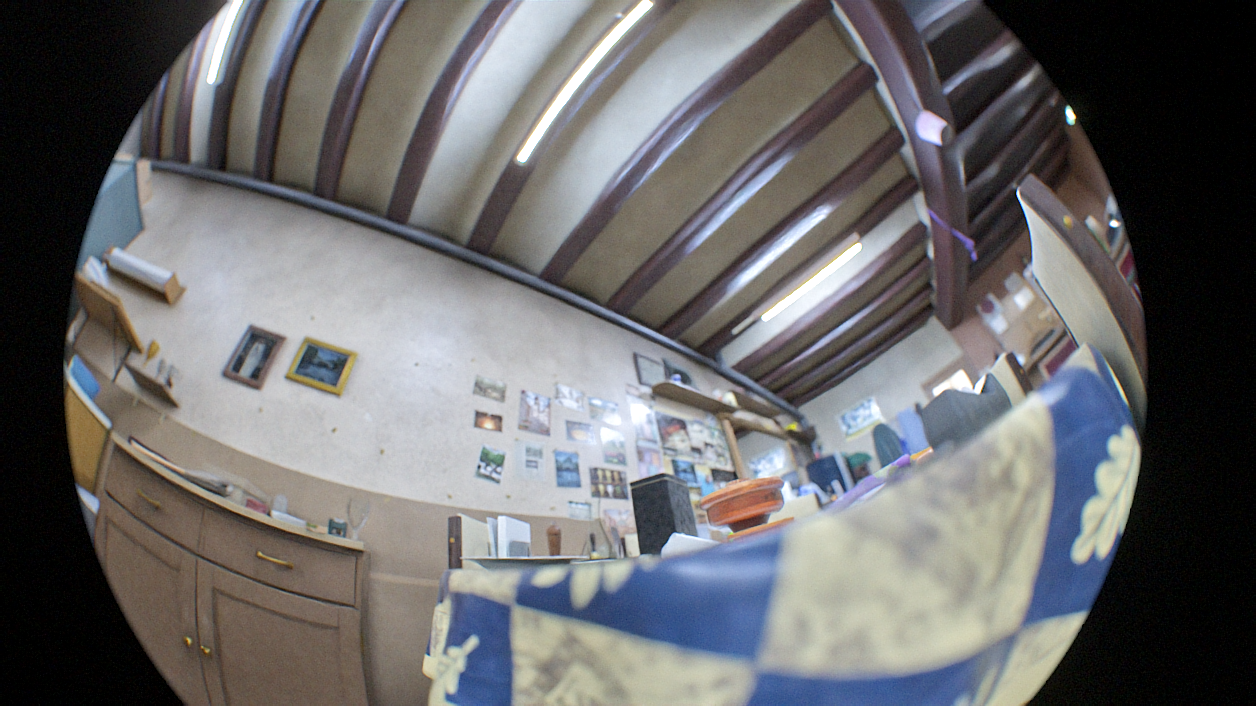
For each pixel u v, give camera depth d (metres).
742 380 3.606
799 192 1.930
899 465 0.288
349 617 0.443
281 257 1.087
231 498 0.428
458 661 0.145
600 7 0.871
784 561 0.092
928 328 3.160
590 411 1.958
